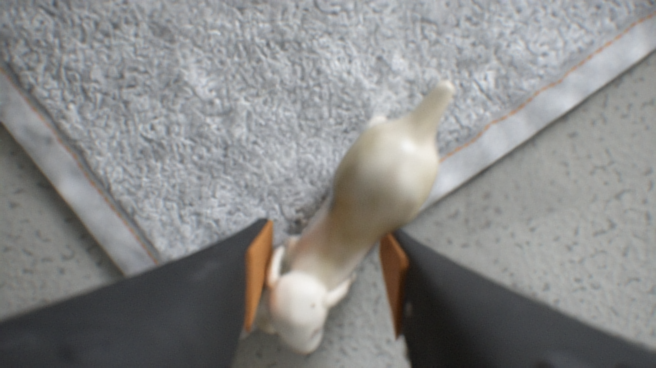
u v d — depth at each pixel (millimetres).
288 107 143
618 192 152
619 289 155
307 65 142
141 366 51
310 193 145
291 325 111
